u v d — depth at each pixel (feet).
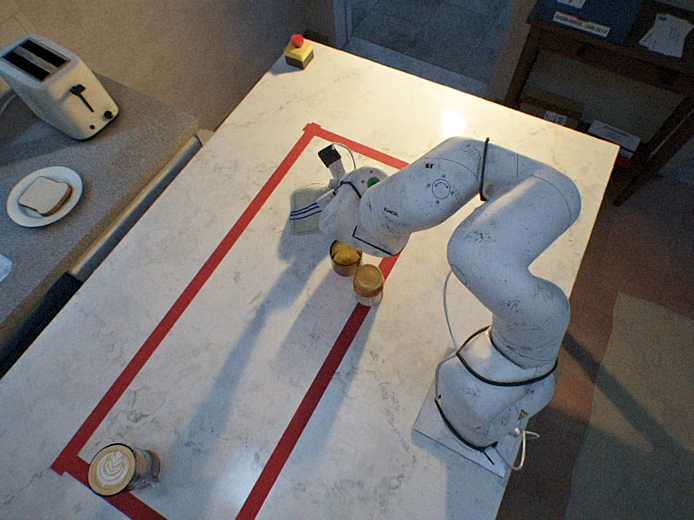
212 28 6.626
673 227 6.932
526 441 5.585
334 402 2.998
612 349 6.079
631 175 6.612
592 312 6.335
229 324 3.273
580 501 5.265
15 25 4.304
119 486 2.456
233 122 4.191
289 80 4.429
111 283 3.454
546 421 5.686
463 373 1.711
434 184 1.618
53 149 4.106
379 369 3.091
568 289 3.325
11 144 4.149
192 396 3.043
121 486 2.456
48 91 3.616
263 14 7.509
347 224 2.411
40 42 3.852
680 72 5.055
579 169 3.829
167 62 6.165
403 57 8.876
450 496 2.725
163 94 6.356
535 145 3.964
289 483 2.782
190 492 2.774
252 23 7.365
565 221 1.497
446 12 9.480
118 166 3.993
